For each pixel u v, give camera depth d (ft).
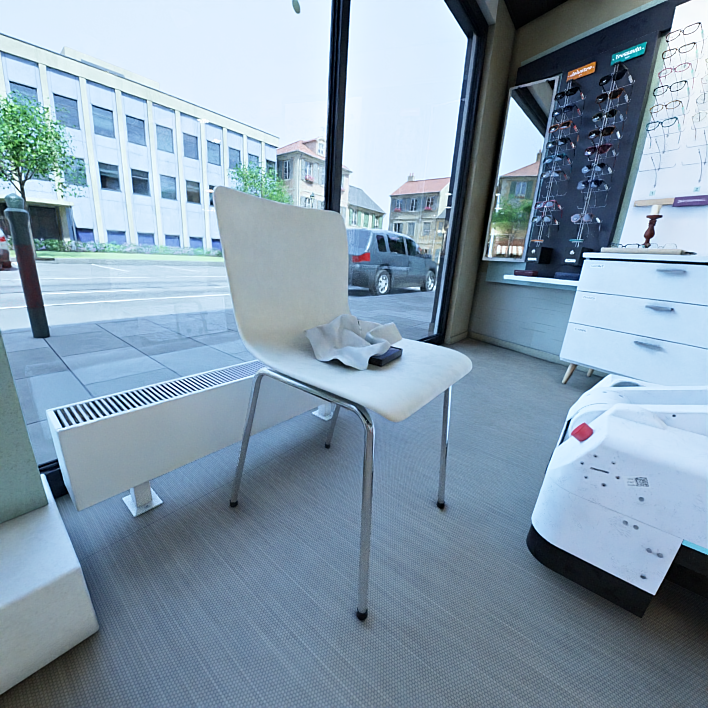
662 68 5.383
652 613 2.003
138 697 1.482
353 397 1.579
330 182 4.367
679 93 5.126
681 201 5.234
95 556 2.189
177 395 2.613
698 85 4.912
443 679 1.641
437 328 8.887
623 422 2.005
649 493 1.717
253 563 2.241
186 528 2.489
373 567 2.270
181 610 1.898
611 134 6.050
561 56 6.693
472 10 6.138
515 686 1.618
